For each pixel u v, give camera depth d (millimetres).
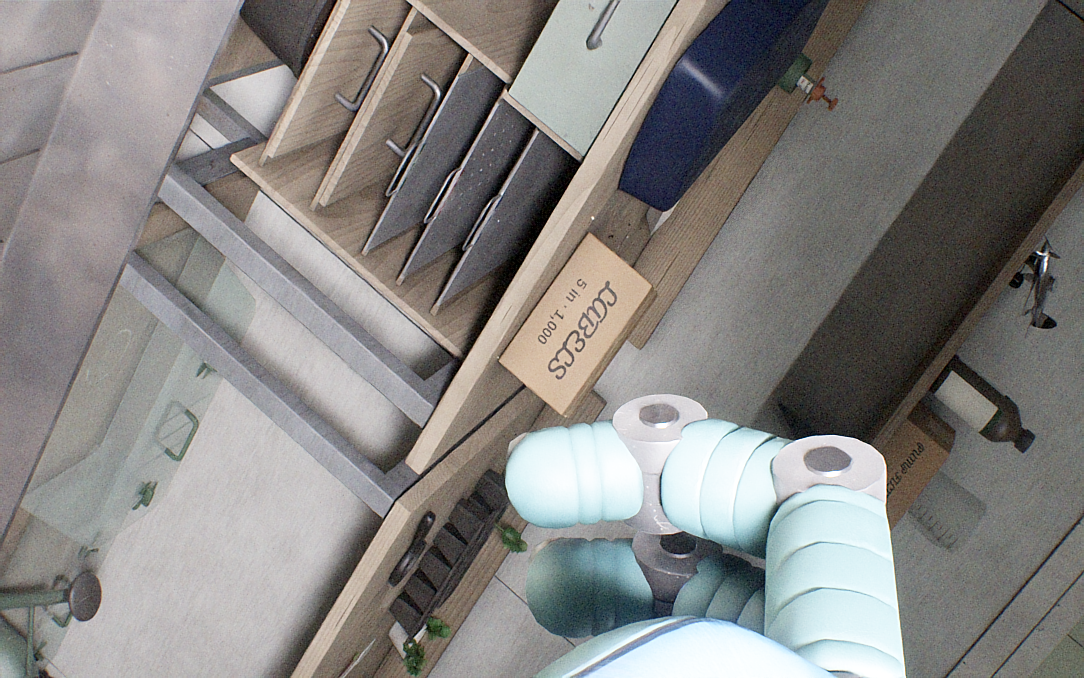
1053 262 2421
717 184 2653
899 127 2545
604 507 238
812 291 2671
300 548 3213
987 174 2512
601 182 1972
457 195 2233
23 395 891
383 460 3083
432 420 2118
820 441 229
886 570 203
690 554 242
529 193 2303
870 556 204
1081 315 2514
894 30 2509
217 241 2221
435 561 2698
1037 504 2620
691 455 233
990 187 2516
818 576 199
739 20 1958
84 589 2737
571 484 236
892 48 2517
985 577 2686
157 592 3388
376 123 2244
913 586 2739
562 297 2102
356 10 2208
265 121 2985
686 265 2712
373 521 3129
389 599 2676
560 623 241
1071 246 2492
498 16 2256
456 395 2094
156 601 3395
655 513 239
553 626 242
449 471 2422
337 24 2185
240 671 3358
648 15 1898
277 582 3258
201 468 3256
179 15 780
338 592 3206
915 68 2512
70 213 838
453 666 3147
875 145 2567
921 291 2601
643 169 2048
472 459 2501
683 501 233
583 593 240
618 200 2174
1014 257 2320
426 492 2349
